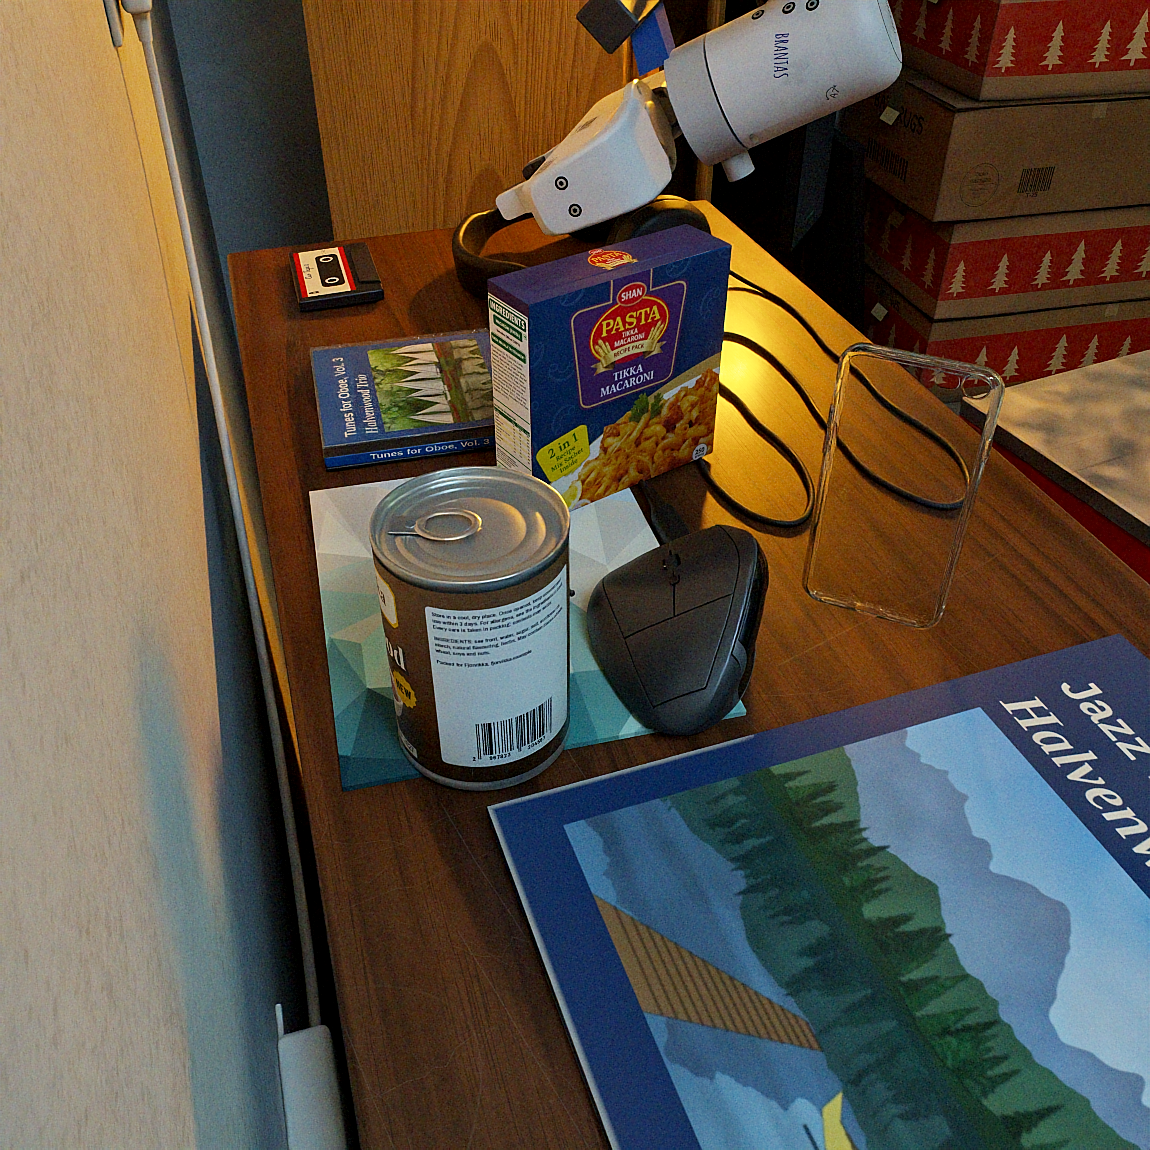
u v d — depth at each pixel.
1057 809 0.430
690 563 0.490
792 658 0.510
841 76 0.630
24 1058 0.158
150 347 0.518
